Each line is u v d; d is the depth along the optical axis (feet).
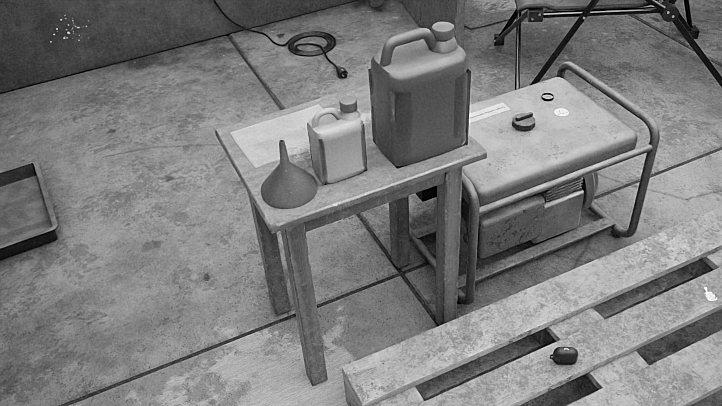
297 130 5.592
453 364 5.767
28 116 9.866
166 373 6.439
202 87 10.185
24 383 6.447
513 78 9.884
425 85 4.823
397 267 7.244
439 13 10.073
